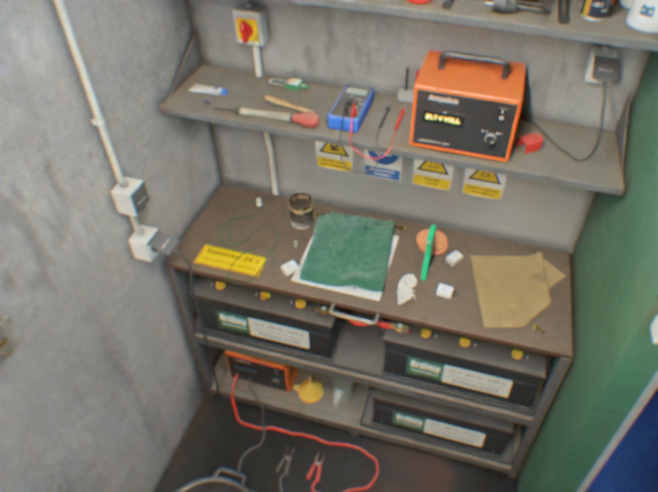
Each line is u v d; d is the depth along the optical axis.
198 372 2.199
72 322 1.396
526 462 1.985
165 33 1.558
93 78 1.308
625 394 1.255
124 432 1.736
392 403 2.010
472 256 1.828
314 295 1.686
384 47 1.575
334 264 1.738
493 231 1.910
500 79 1.371
